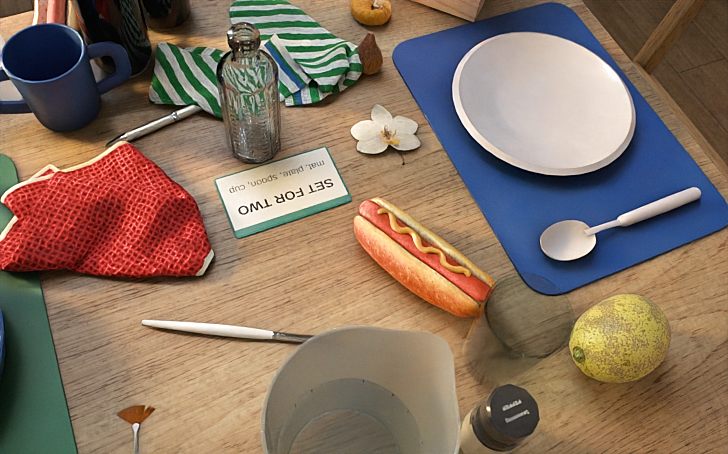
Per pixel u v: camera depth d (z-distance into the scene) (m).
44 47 0.665
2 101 0.658
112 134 0.689
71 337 0.577
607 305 0.562
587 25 0.828
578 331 0.563
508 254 0.650
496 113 0.729
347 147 0.704
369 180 0.685
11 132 0.680
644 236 0.672
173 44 0.758
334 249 0.640
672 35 1.135
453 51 0.783
